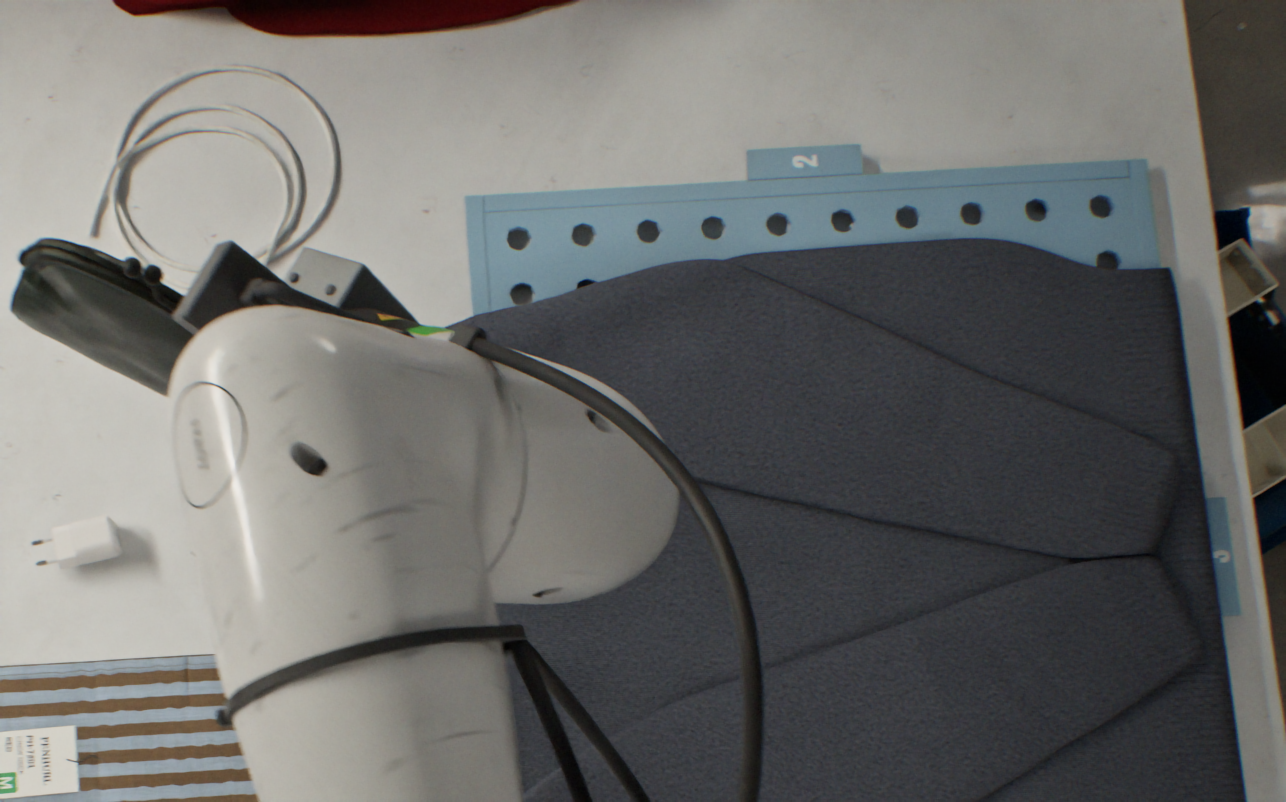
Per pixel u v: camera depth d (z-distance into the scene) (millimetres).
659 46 1112
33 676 1042
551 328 1033
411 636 412
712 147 1101
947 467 1036
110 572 1053
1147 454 1038
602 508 517
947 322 1061
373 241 1089
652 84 1107
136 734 1037
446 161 1098
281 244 1088
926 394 1043
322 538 416
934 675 1016
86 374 1073
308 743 414
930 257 1069
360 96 1104
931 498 1033
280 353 427
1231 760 1018
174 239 1088
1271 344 1954
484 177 1096
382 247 1088
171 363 737
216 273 573
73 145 1098
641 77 1108
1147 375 1056
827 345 1047
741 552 1036
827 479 1035
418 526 425
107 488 1062
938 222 1081
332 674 411
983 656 1018
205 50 1109
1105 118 1106
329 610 412
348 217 1091
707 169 1098
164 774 1033
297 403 423
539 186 1096
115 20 1112
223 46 1109
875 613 1031
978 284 1064
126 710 1039
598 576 545
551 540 505
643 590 1032
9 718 1038
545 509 493
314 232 1090
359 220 1091
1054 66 1112
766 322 1049
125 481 1063
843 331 1050
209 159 1097
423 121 1102
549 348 1035
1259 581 1058
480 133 1101
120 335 727
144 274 661
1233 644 1052
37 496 1061
